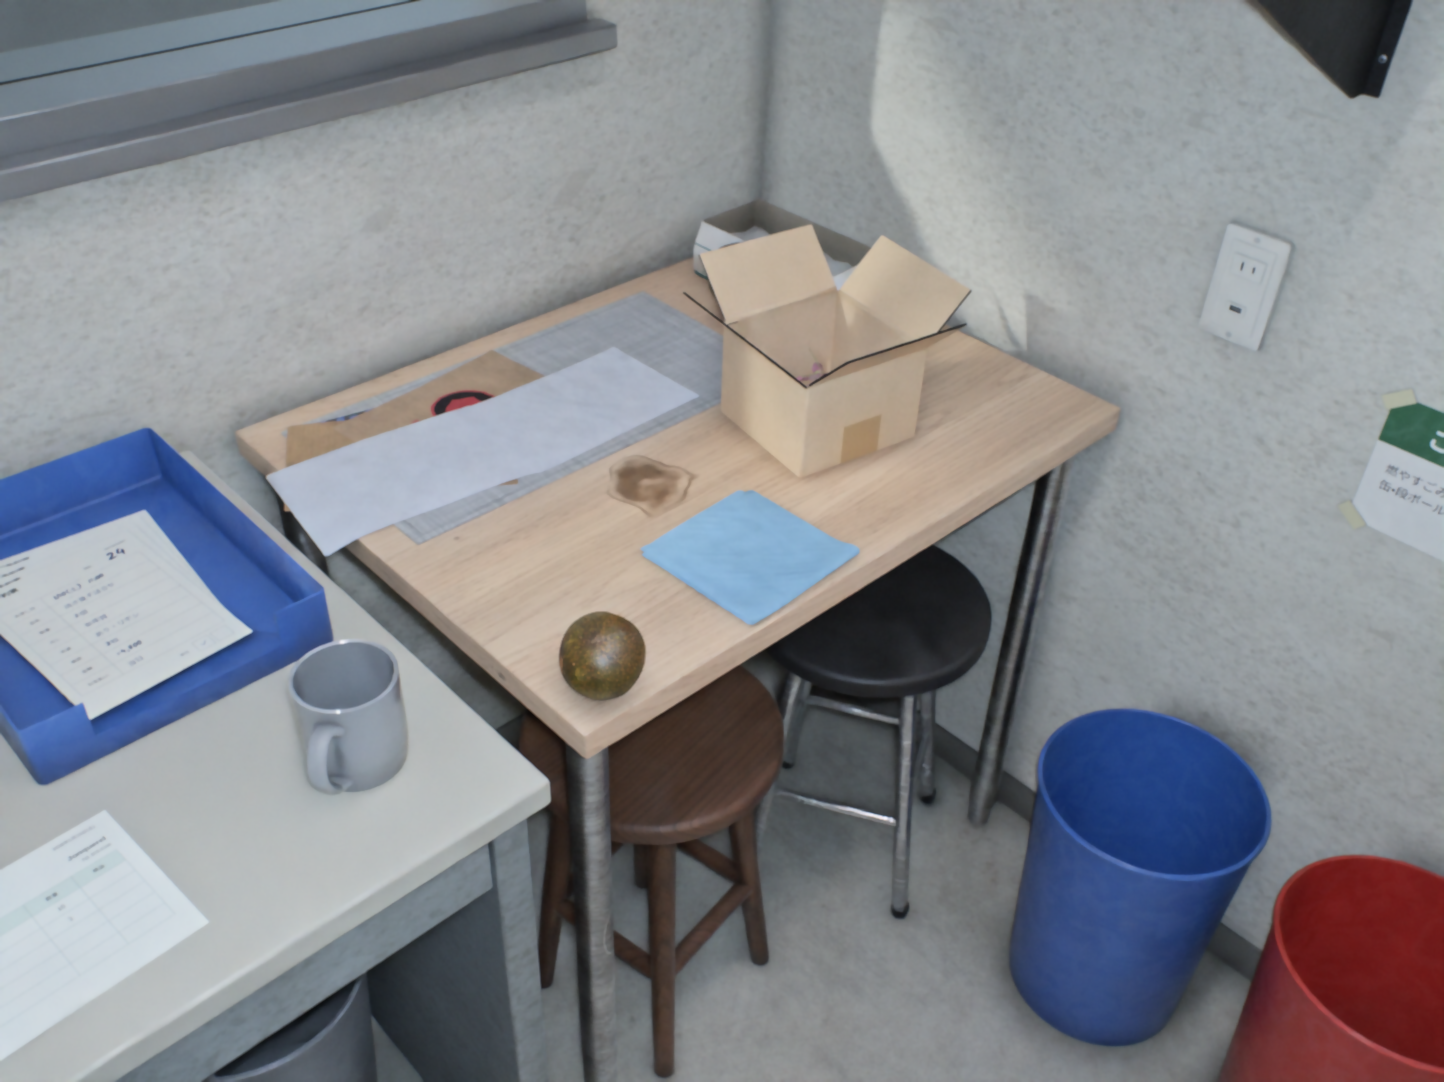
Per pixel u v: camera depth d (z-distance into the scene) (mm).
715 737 1487
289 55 1306
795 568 1286
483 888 1101
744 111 1768
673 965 1560
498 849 1122
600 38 1508
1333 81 1247
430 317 1572
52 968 929
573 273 1694
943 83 1566
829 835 1959
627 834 1386
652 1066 1666
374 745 1030
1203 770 1665
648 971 1576
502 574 1274
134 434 1333
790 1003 1741
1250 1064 1504
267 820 1034
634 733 1488
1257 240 1354
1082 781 1730
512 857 1141
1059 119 1472
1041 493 1612
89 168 1194
